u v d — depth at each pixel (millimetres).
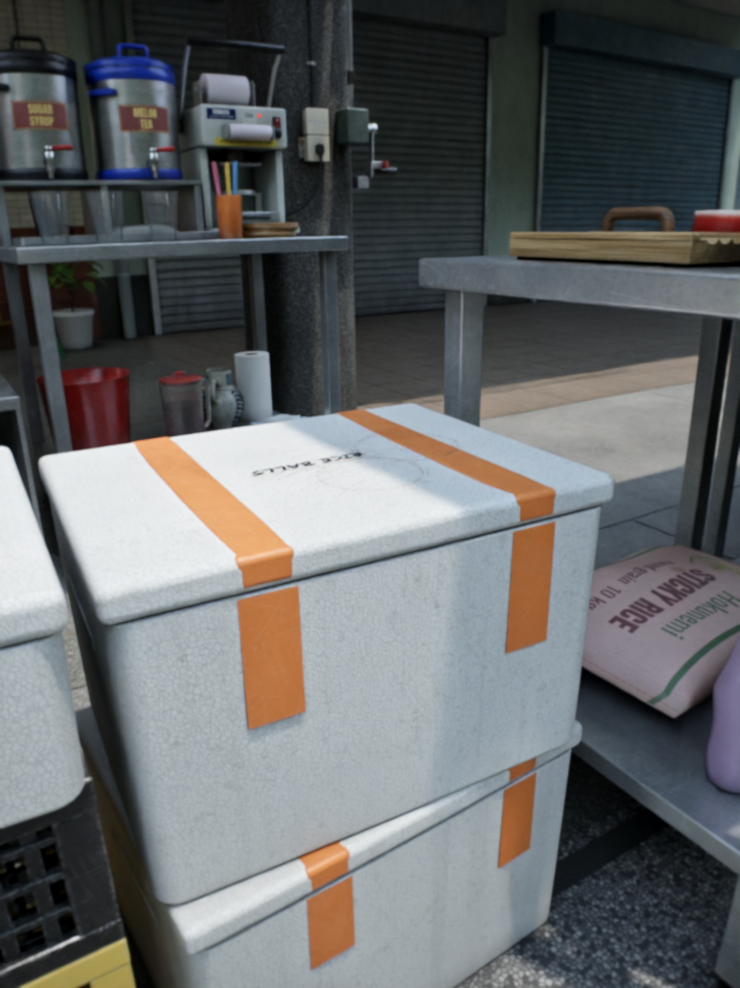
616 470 2618
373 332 6161
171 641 520
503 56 7335
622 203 8716
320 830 646
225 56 5953
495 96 7420
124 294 5994
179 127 2238
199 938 580
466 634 657
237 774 583
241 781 587
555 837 859
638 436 3033
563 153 8046
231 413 2338
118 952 570
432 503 627
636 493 2391
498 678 696
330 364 2218
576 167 8197
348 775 641
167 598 506
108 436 2068
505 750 734
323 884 646
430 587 620
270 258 2651
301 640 572
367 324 6680
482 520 622
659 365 4558
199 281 6380
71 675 1457
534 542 662
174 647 522
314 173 2605
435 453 759
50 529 2184
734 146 9519
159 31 5643
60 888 621
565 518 672
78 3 5322
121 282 5963
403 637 622
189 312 6412
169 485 682
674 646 1002
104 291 6018
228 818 593
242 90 2245
